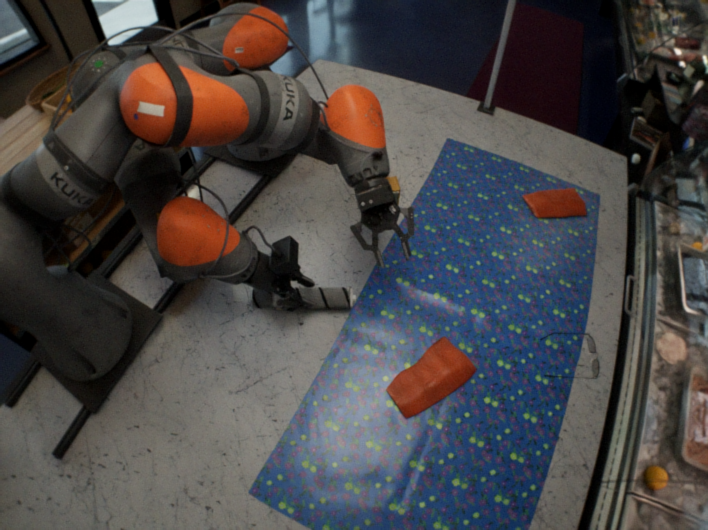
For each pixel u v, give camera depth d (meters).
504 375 0.838
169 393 0.809
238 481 0.712
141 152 0.677
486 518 0.669
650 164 1.592
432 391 0.801
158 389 0.813
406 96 1.430
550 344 0.872
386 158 0.797
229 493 0.697
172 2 3.495
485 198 1.135
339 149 0.784
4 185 0.508
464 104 1.410
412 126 1.323
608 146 2.496
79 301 0.705
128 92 0.477
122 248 1.007
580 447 0.738
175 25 3.690
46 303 0.601
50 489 0.662
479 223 1.081
